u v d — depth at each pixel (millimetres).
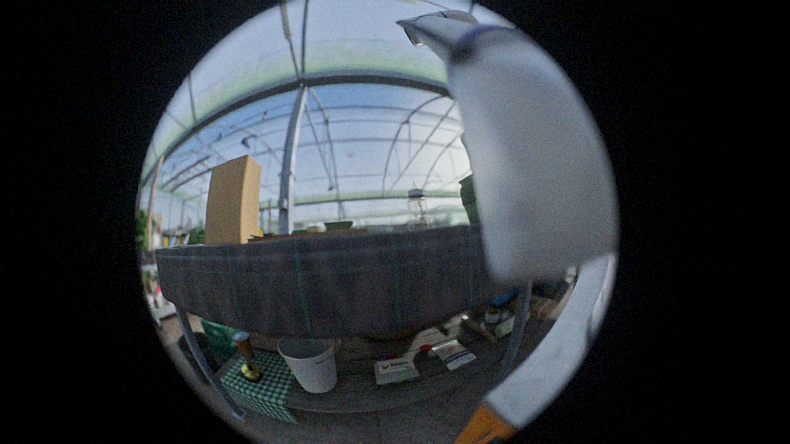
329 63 1126
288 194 1144
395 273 247
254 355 442
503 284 284
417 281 252
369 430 283
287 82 1118
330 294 230
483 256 277
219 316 185
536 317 475
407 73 1347
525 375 62
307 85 1260
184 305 154
